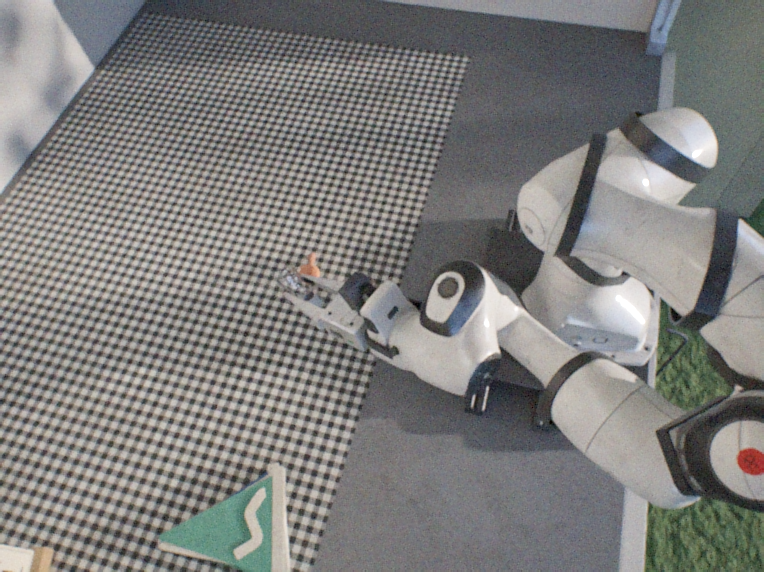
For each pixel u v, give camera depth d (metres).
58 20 1.295
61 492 0.923
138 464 0.938
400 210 1.162
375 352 0.857
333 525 0.877
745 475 0.511
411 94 1.323
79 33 1.359
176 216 1.185
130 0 1.496
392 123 1.281
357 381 0.988
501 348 0.965
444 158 1.224
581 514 0.866
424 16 1.457
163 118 1.327
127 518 0.898
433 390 0.973
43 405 0.997
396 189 1.189
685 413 0.635
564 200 0.636
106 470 0.936
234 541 0.855
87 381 1.015
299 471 0.919
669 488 0.609
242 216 1.176
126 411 0.984
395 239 1.128
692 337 1.776
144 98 1.363
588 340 0.928
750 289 0.565
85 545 0.882
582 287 0.817
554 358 0.802
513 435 0.929
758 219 1.973
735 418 0.526
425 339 0.797
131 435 0.963
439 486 0.897
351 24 1.457
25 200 1.227
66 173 1.259
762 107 1.612
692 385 1.702
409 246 1.118
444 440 0.931
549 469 0.900
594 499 0.876
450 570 0.839
